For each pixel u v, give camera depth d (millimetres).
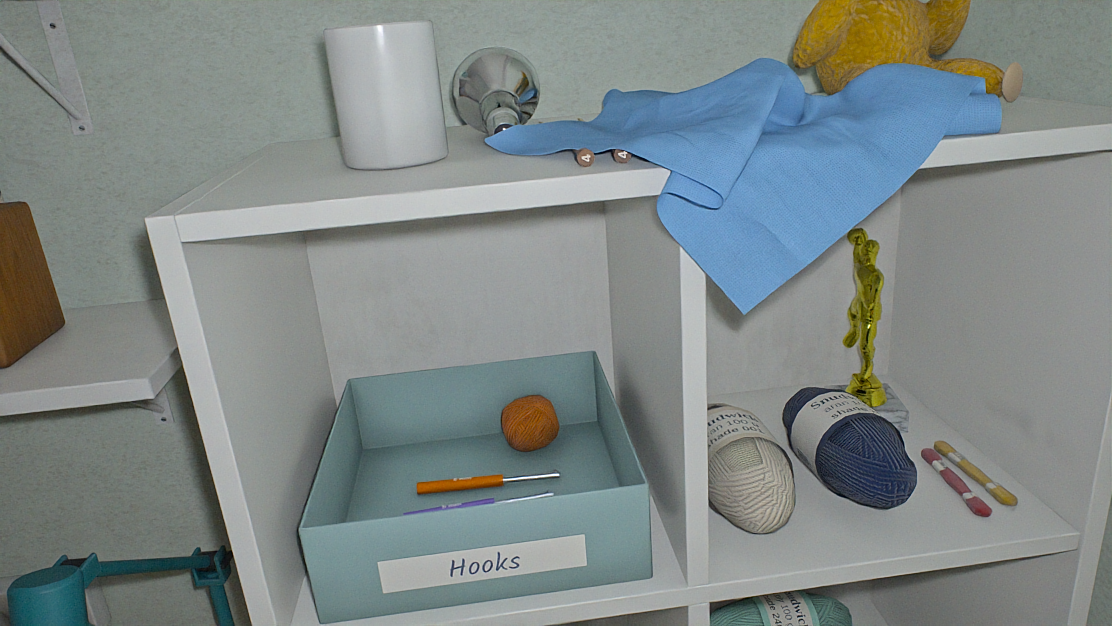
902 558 638
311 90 798
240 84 789
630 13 808
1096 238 599
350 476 783
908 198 858
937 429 819
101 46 763
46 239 819
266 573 578
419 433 866
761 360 923
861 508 703
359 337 857
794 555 651
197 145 804
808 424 729
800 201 499
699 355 555
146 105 786
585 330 885
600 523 613
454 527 599
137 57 770
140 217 822
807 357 928
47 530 931
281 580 611
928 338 849
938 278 817
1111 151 576
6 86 766
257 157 692
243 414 566
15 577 940
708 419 730
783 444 815
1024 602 734
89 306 844
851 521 687
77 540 940
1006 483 722
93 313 820
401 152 570
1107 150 579
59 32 752
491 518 600
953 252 786
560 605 617
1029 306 683
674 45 823
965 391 791
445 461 827
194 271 503
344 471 758
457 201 495
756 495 630
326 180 553
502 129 626
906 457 662
